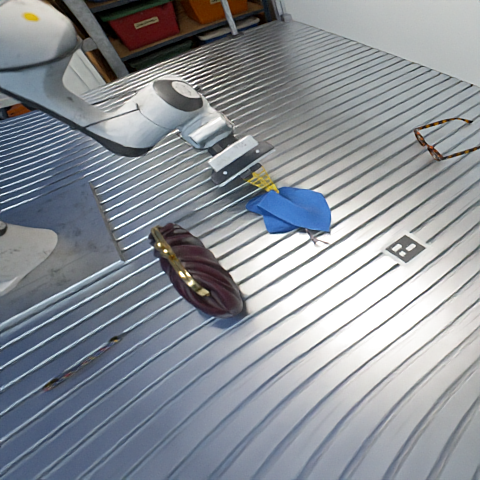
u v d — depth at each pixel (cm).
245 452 34.7
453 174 74.9
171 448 35.4
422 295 53.3
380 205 68.4
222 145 59.5
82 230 58.4
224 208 67.2
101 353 42.6
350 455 34.2
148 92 48.2
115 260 53.4
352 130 87.5
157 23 199.2
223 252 58.3
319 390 39.2
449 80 105.8
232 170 60.3
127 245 57.8
